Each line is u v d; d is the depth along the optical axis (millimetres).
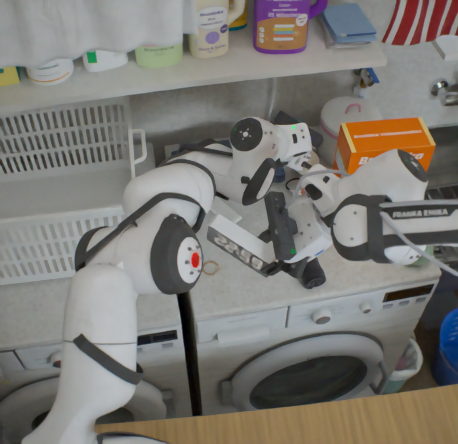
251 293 1384
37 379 1432
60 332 1314
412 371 2115
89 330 828
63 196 1561
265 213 1534
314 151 1675
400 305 1487
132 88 1280
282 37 1321
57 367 1352
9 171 1570
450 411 1261
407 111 1850
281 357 1514
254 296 1379
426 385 2298
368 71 1615
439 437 1225
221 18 1276
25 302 1360
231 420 1252
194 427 1241
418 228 825
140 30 920
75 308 841
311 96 1730
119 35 907
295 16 1282
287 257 1054
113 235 928
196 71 1315
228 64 1332
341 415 1259
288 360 1512
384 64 1363
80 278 853
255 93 1682
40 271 1413
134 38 923
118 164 1618
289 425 1246
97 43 929
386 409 1267
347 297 1410
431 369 2325
